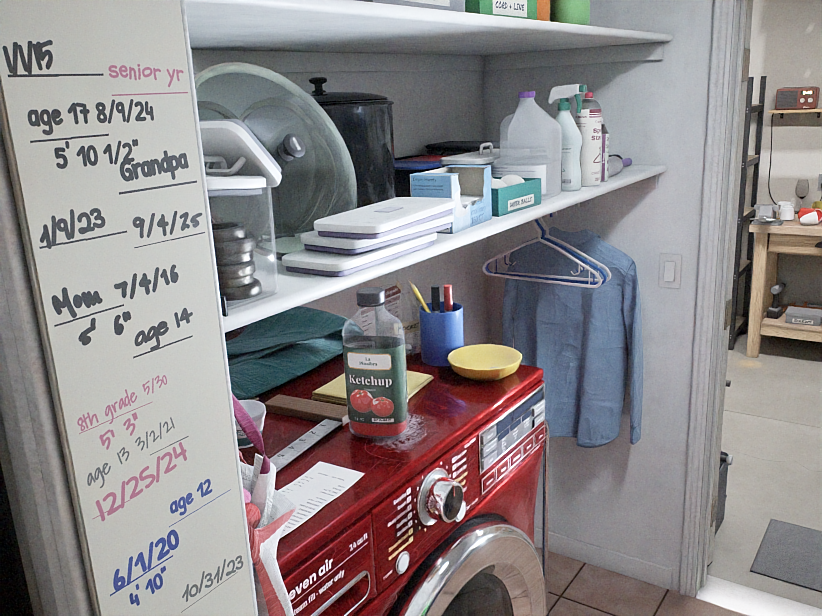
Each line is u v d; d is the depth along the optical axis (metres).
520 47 2.240
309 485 0.969
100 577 0.531
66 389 0.493
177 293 0.557
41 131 0.459
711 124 2.297
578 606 2.721
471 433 1.145
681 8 2.278
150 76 0.517
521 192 1.667
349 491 0.950
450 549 1.091
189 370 0.575
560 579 2.874
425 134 2.446
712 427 2.612
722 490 3.104
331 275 1.142
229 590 0.638
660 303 2.544
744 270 5.220
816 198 5.077
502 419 1.211
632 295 2.487
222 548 0.626
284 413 1.186
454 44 1.931
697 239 2.422
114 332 0.517
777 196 5.209
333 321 1.475
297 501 0.929
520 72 2.620
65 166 0.474
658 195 2.457
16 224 0.460
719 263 2.414
